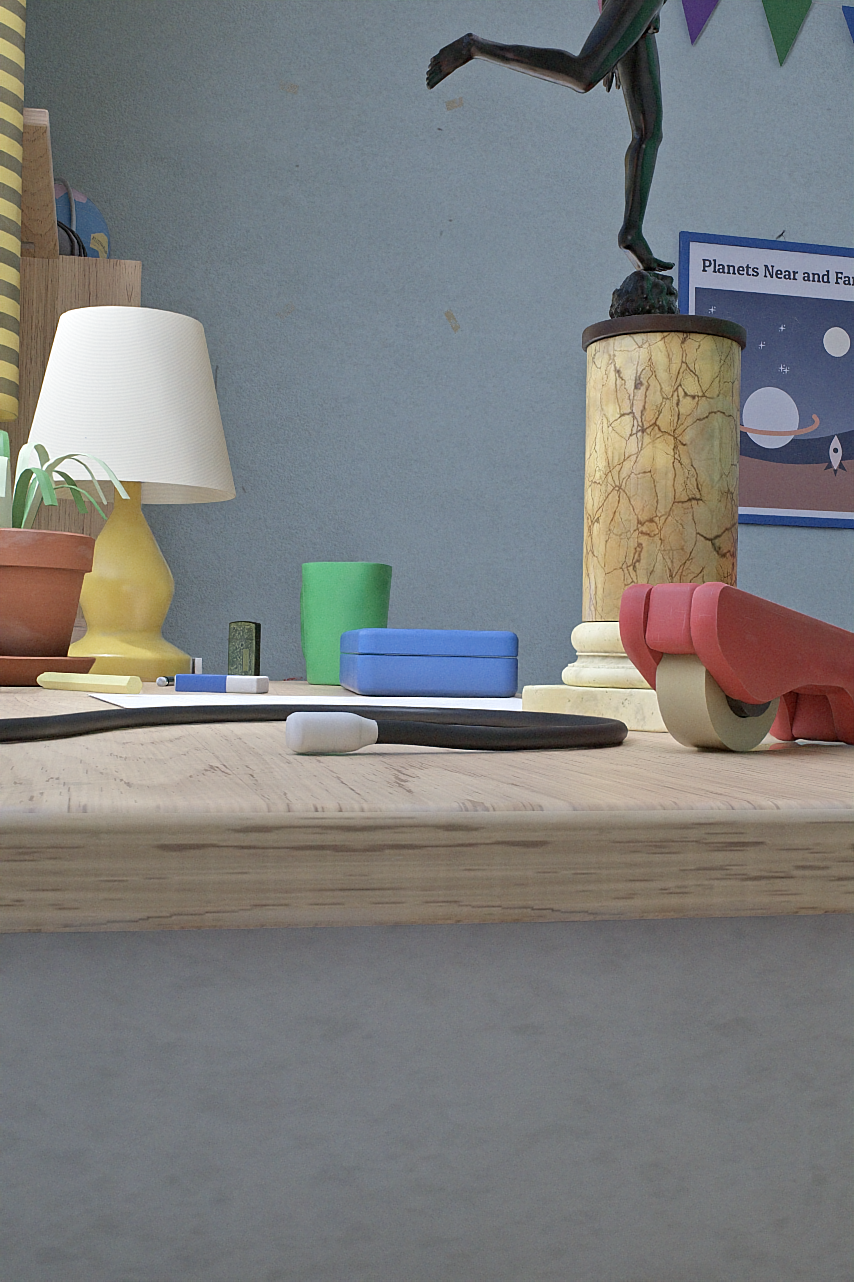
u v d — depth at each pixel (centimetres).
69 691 93.3
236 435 273.3
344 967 30.7
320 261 277.2
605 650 60.7
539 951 31.7
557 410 288.1
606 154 290.9
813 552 300.9
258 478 274.2
